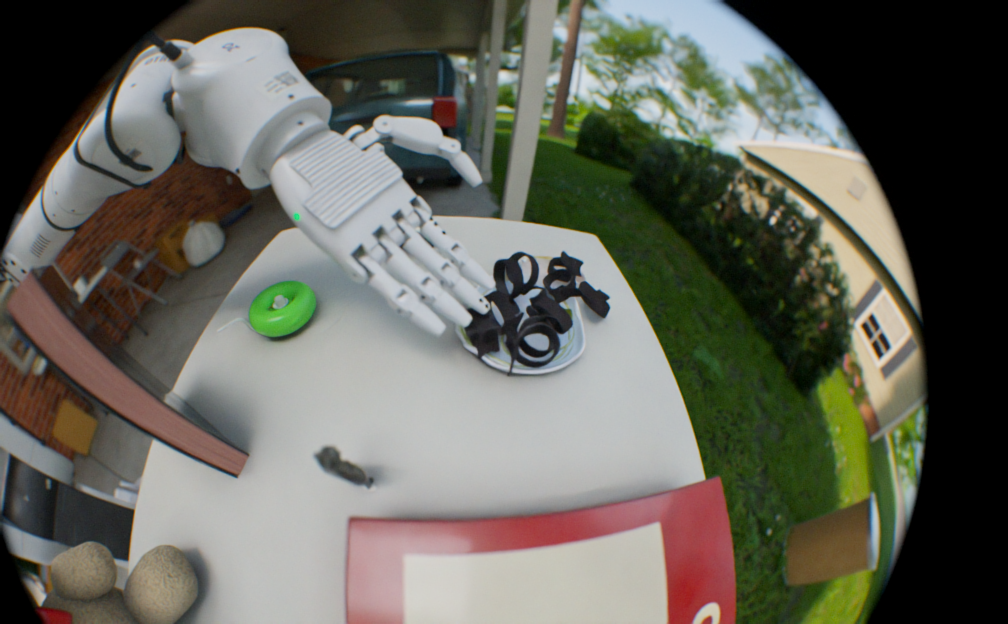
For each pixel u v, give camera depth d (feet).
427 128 0.423
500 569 0.355
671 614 0.282
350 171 0.401
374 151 0.415
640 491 0.581
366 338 0.808
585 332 0.855
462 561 0.361
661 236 7.071
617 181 11.030
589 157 14.083
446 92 4.057
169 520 0.460
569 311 0.865
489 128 6.142
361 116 4.398
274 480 0.572
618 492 0.583
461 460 0.625
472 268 0.623
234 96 0.168
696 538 0.353
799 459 2.671
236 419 0.649
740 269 5.002
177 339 4.011
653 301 4.811
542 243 1.161
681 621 0.269
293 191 0.359
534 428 0.671
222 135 0.230
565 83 14.885
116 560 0.507
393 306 0.556
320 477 0.587
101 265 2.615
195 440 0.413
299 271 1.012
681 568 0.327
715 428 3.092
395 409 0.688
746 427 3.089
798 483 2.469
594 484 0.596
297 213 0.387
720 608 0.260
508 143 14.210
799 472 2.535
